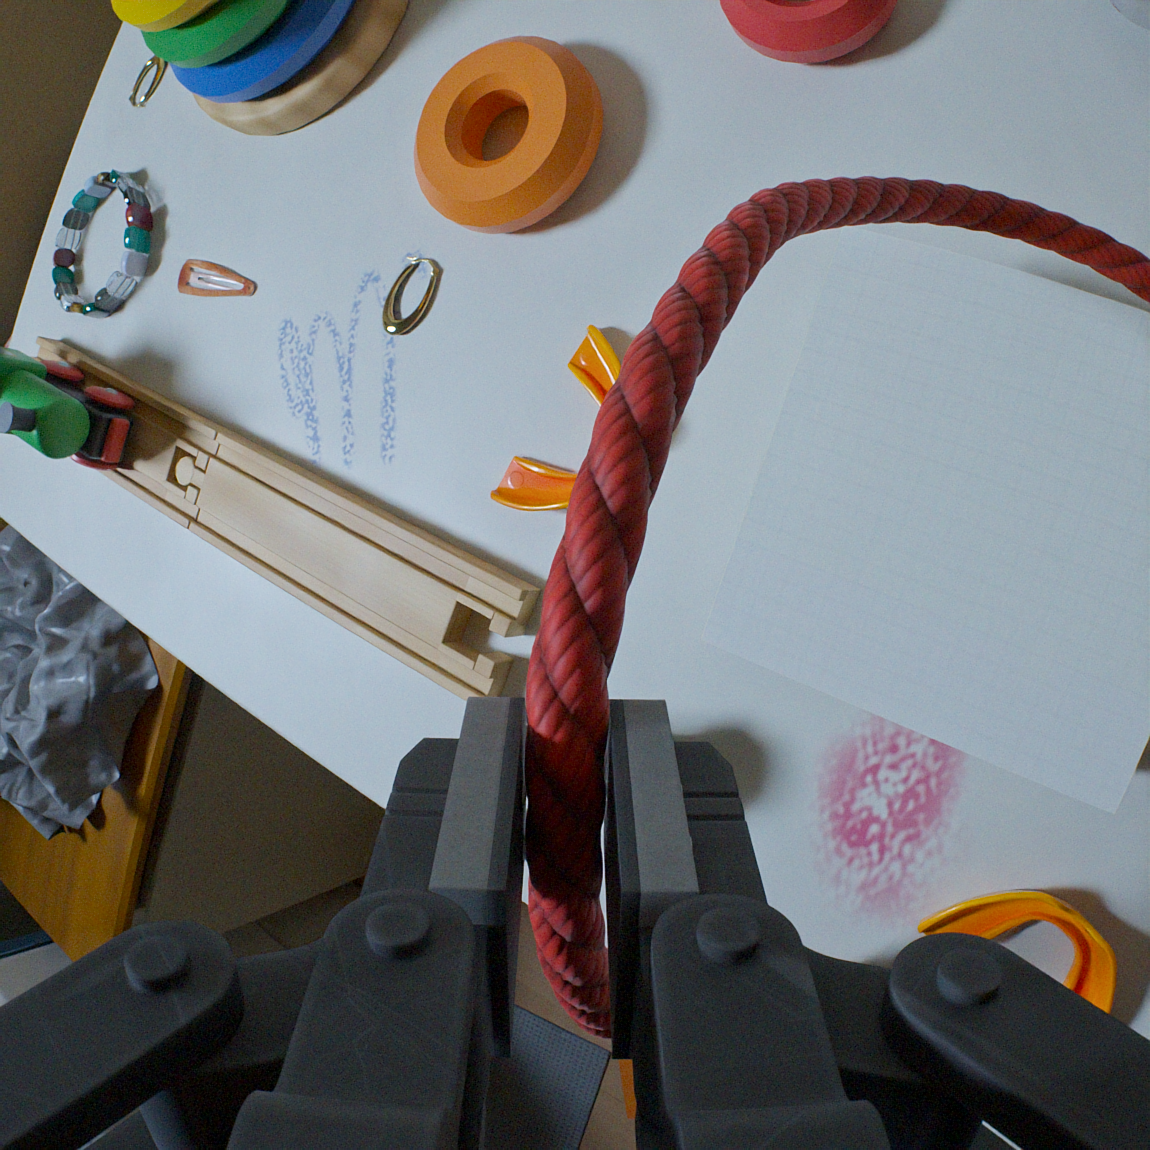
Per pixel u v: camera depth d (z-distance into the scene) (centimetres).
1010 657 18.3
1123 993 21.3
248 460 33.5
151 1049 5.7
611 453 10.5
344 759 32.6
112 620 64.0
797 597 20.4
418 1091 5.6
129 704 64.7
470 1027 6.7
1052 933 22.3
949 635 18.9
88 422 34.0
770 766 25.9
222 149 36.0
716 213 26.7
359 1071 5.8
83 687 62.9
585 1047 95.9
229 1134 6.5
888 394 19.5
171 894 75.6
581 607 10.1
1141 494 17.1
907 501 19.3
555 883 10.8
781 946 7.0
